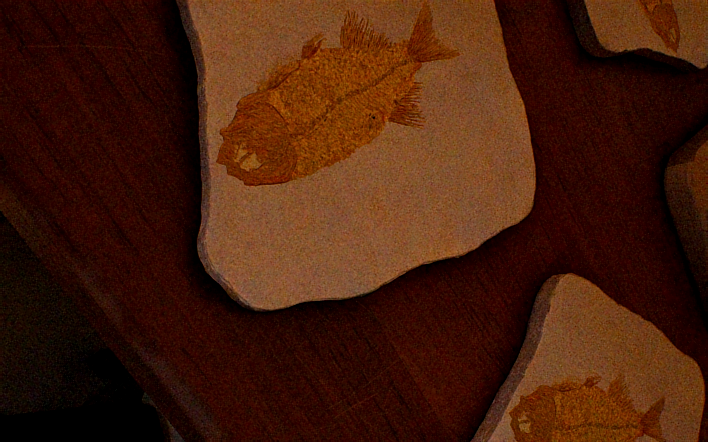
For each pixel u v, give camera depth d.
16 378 0.914
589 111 0.259
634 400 0.251
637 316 0.255
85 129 0.147
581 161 0.254
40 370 0.933
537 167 0.239
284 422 0.173
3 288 0.911
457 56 0.205
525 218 0.233
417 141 0.194
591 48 0.255
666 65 0.296
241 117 0.160
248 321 0.168
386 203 0.186
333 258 0.174
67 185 0.145
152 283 0.154
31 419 0.793
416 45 0.195
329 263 0.173
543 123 0.242
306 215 0.170
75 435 0.777
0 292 0.908
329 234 0.174
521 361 0.221
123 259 0.151
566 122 0.250
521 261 0.231
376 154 0.184
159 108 0.158
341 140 0.177
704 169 0.279
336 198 0.176
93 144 0.148
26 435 0.753
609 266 0.261
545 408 0.220
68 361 0.956
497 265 0.224
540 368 0.220
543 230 0.239
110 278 0.149
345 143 0.178
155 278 0.155
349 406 0.185
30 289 0.931
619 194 0.268
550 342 0.224
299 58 0.171
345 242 0.176
